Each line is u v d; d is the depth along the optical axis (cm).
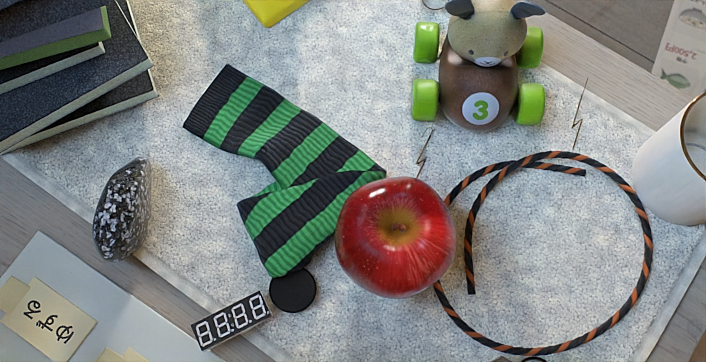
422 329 50.2
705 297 51.2
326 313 50.5
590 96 55.1
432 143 54.1
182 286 51.1
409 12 57.2
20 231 52.7
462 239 52.0
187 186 53.2
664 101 55.4
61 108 49.4
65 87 49.7
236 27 56.9
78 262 51.7
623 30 143.5
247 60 56.1
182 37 56.7
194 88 55.4
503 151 53.9
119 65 50.0
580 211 52.6
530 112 51.9
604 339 50.0
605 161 53.6
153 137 54.3
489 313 50.5
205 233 52.2
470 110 50.9
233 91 54.9
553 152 52.9
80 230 52.7
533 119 52.2
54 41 46.8
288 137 53.0
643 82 55.9
